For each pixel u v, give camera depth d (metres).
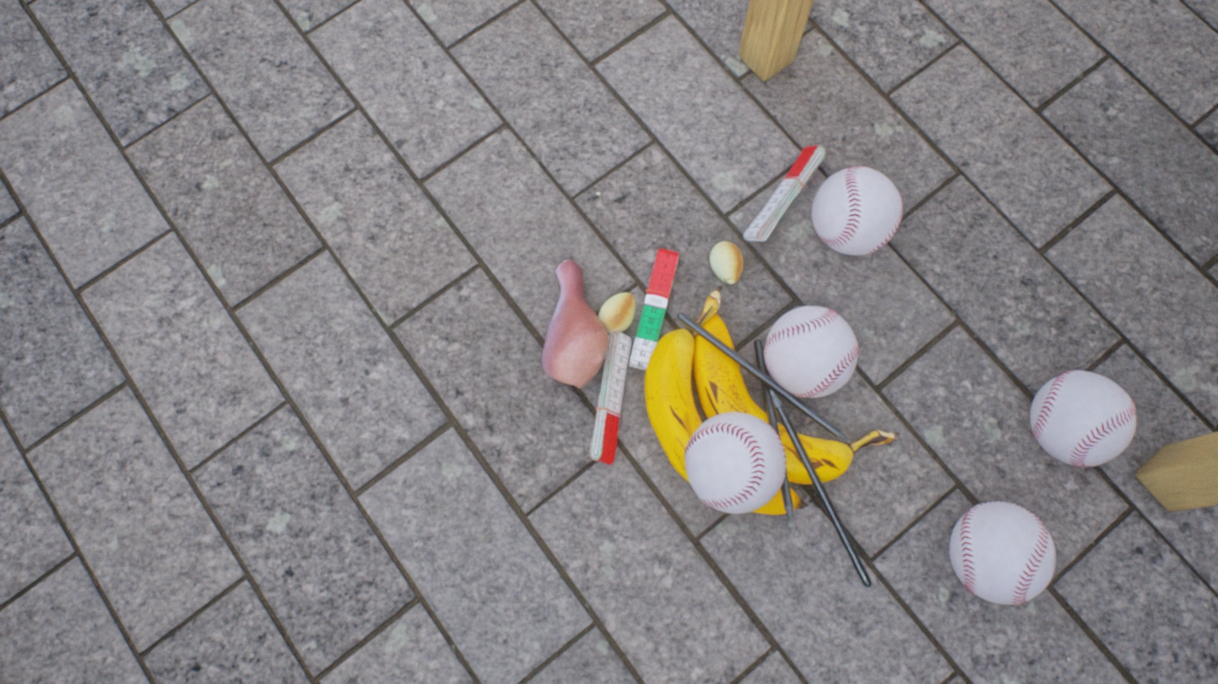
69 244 0.773
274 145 0.800
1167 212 0.774
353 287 0.762
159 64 0.828
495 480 0.713
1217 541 0.690
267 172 0.794
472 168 0.792
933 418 0.721
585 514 0.700
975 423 0.720
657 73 0.820
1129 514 0.699
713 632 0.673
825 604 0.678
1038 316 0.746
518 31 0.836
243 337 0.749
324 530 0.698
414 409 0.727
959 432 0.718
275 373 0.742
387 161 0.795
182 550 0.695
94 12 0.845
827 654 0.667
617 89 0.817
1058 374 0.730
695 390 0.730
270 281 0.765
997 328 0.743
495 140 0.801
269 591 0.684
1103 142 0.795
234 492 0.707
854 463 0.710
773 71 0.804
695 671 0.665
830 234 0.721
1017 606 0.676
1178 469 0.649
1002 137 0.797
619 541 0.693
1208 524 0.694
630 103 0.812
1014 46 0.825
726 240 0.770
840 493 0.703
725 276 0.738
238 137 0.803
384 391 0.731
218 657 0.670
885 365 0.734
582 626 0.676
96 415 0.727
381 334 0.747
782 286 0.761
